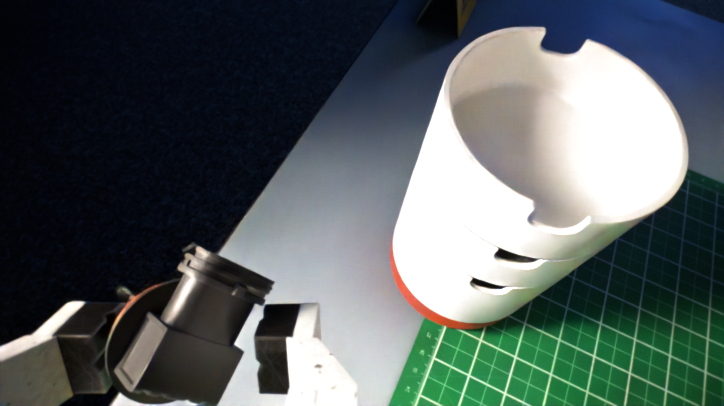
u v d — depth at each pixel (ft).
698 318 1.091
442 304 0.861
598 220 0.512
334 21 5.073
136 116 4.173
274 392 0.374
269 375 0.368
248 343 0.970
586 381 0.991
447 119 0.564
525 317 1.050
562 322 1.052
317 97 4.499
